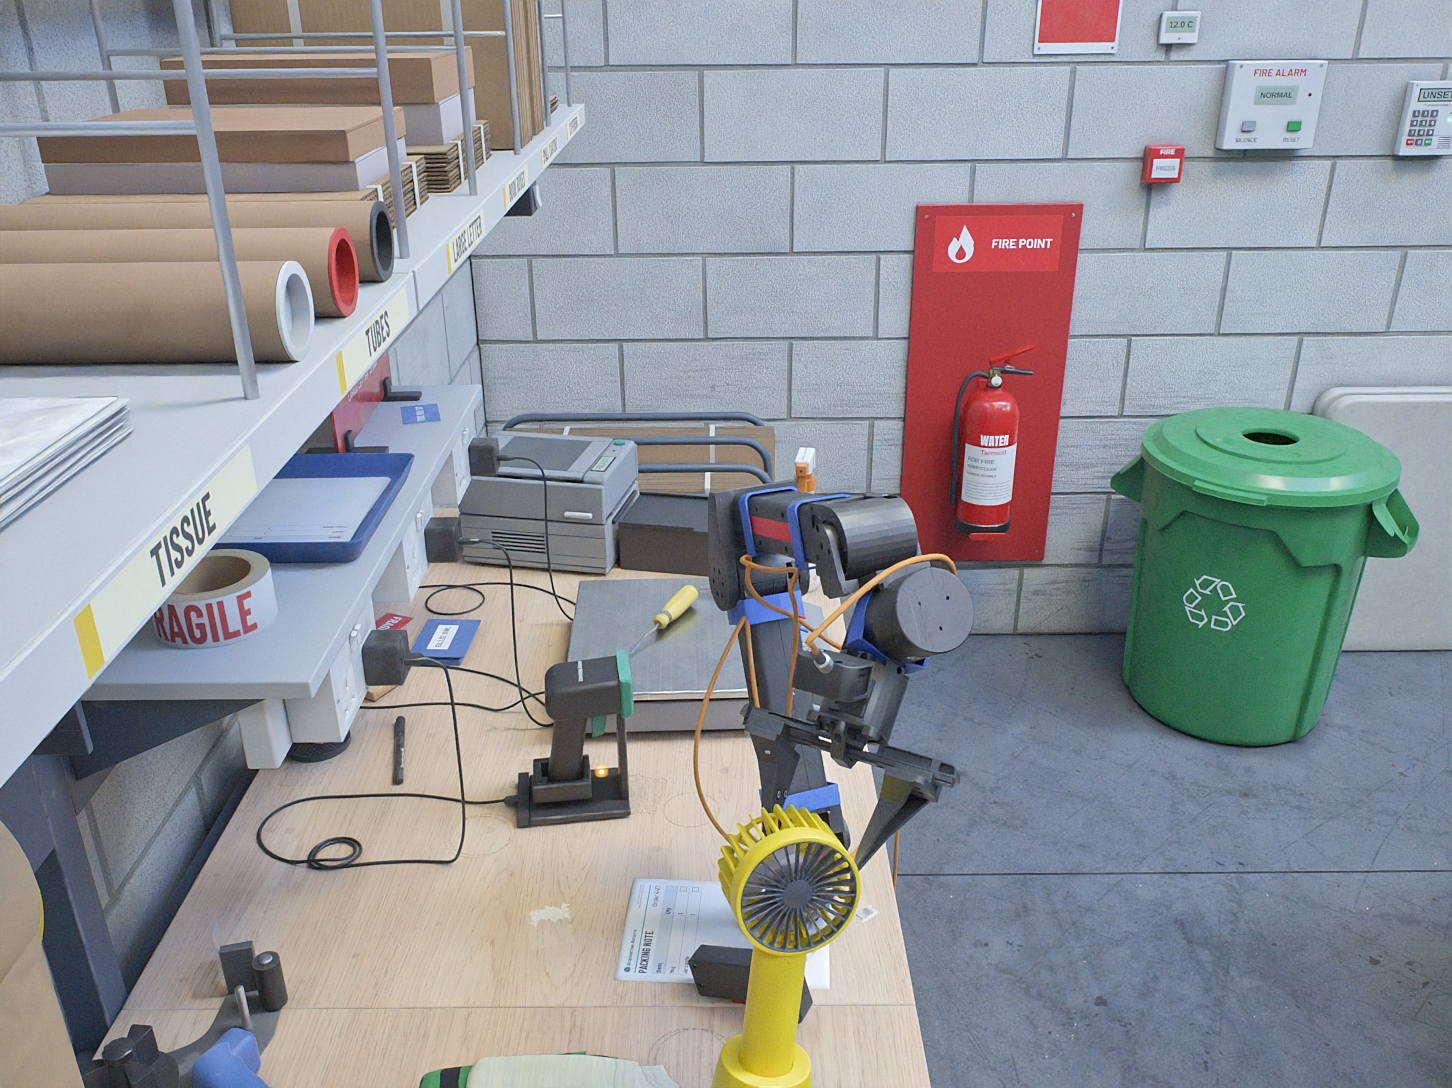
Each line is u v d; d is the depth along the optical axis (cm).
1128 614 360.0
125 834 133.6
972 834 280.0
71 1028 115.6
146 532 46.9
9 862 53.1
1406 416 321.7
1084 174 307.2
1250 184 308.1
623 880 133.1
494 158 140.0
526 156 141.2
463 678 171.4
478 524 200.0
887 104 300.5
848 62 296.2
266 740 110.2
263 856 137.3
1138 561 318.6
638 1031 114.2
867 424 335.2
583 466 197.6
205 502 51.9
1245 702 303.1
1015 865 270.2
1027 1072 219.7
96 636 42.8
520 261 316.6
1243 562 287.9
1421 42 294.1
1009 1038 226.7
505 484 195.9
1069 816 285.5
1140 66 296.7
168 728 107.6
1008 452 320.3
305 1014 116.4
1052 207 309.4
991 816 285.8
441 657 174.9
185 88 117.7
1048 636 362.1
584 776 142.8
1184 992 236.3
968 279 317.1
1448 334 324.8
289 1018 116.0
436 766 152.5
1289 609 290.5
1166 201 309.9
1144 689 322.0
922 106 300.5
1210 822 283.0
